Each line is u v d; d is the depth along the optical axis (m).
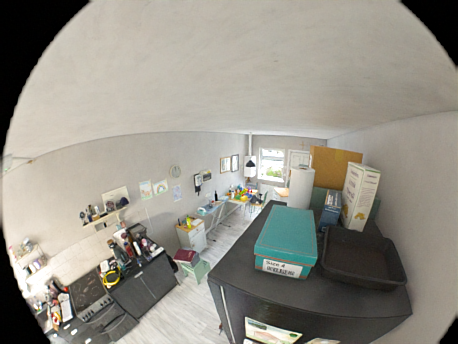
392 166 0.488
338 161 0.688
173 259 1.872
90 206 1.097
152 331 1.147
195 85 0.405
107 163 1.294
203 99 0.591
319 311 0.234
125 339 0.825
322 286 0.301
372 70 0.165
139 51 0.143
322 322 0.238
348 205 0.527
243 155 4.815
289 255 0.314
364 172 0.405
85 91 0.170
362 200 0.435
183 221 2.726
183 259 1.899
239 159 4.606
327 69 0.242
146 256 1.512
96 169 1.161
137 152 1.685
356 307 0.213
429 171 0.212
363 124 0.756
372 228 0.518
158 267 1.654
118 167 1.456
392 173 0.487
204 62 0.256
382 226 0.525
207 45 0.186
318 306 0.248
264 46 0.195
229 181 4.277
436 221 0.160
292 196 0.645
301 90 0.435
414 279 0.184
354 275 0.256
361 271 0.313
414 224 0.276
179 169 2.485
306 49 0.183
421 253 0.197
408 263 0.249
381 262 0.320
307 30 0.123
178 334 1.229
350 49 0.134
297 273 0.330
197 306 1.743
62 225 0.729
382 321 0.153
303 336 0.296
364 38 0.086
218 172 3.687
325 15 0.075
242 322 0.415
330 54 0.176
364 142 0.905
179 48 0.178
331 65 0.218
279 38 0.162
